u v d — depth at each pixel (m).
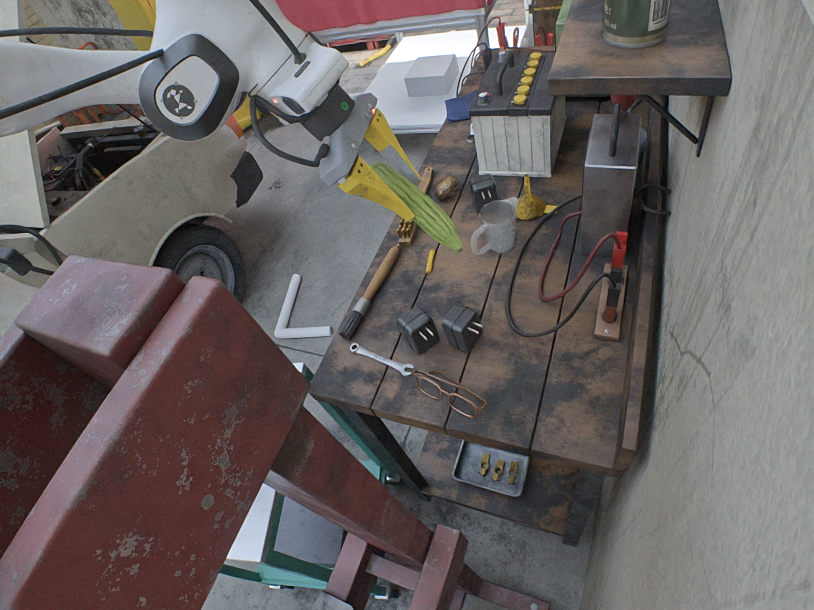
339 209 2.543
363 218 2.441
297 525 1.221
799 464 0.170
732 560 0.220
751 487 0.217
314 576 0.870
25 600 0.141
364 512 0.445
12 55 0.415
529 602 1.202
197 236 1.935
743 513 0.220
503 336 0.801
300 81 0.423
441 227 0.555
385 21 2.010
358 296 0.947
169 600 0.203
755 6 0.313
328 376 0.846
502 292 0.858
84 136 2.402
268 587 1.437
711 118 0.465
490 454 1.371
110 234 1.570
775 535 0.178
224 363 0.219
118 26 3.565
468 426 0.719
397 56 3.038
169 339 0.194
